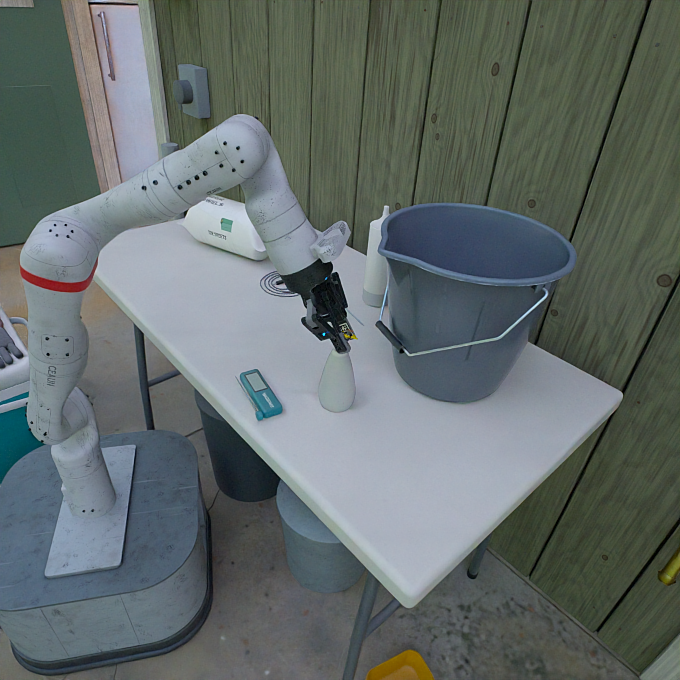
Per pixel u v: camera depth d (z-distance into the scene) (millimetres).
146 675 1152
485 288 701
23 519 1129
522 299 723
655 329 928
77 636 1071
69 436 985
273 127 1547
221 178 617
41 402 895
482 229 937
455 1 973
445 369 818
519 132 972
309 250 683
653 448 992
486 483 744
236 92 1628
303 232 675
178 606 1132
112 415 1830
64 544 1076
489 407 884
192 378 921
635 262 896
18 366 1425
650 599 1118
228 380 897
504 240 926
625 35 784
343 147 1349
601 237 925
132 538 1111
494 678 1196
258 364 941
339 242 669
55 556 1052
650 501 1036
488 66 971
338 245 663
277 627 1262
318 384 905
